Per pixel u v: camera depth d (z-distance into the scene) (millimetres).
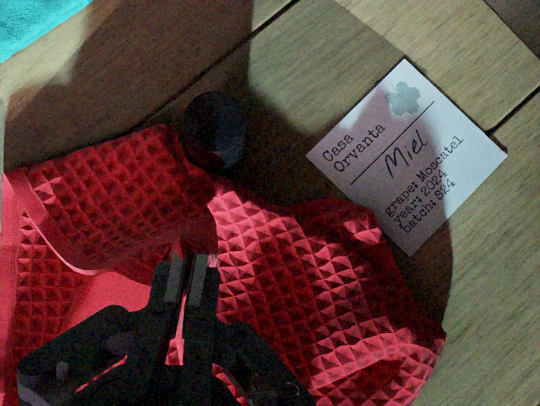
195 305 576
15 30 751
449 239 709
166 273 598
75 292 698
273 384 536
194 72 748
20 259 708
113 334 561
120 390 518
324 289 682
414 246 707
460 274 702
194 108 682
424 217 713
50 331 690
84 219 701
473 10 757
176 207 695
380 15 757
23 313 695
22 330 691
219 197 704
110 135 736
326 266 686
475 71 743
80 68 751
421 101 737
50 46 756
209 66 751
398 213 714
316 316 675
